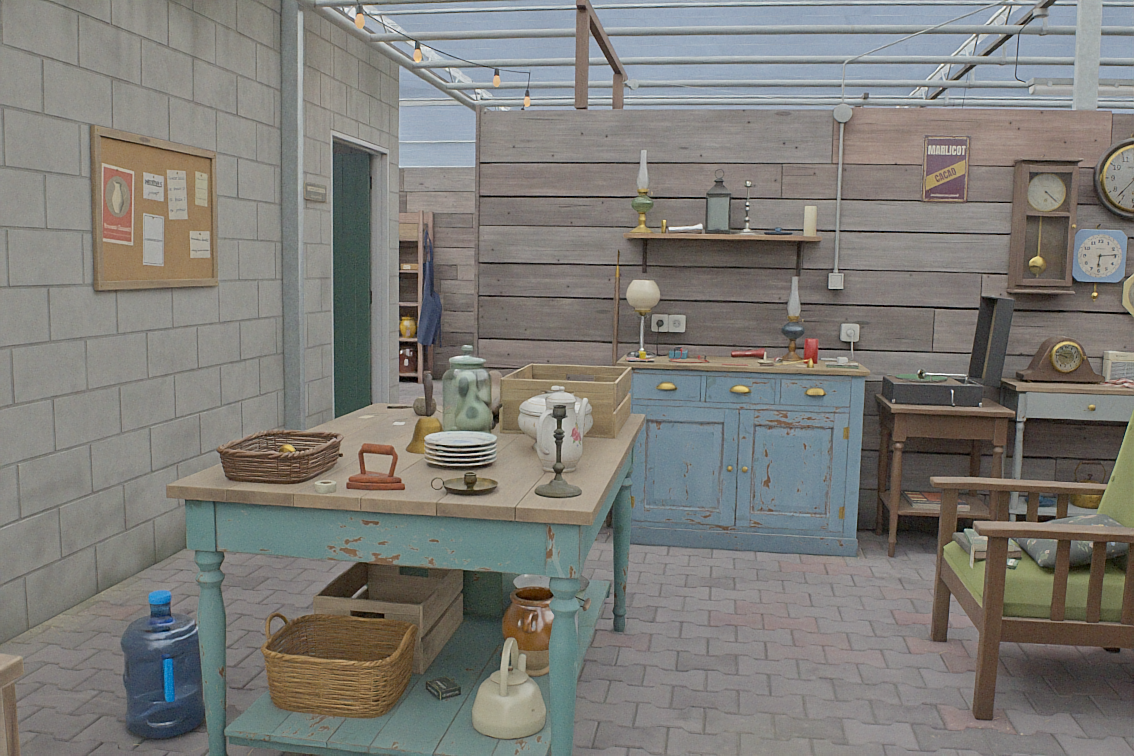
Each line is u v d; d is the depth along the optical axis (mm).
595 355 4952
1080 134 4458
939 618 3368
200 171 4309
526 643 2592
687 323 4858
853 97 8690
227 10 4490
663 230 4664
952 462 4727
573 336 4959
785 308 4773
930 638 3420
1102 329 4544
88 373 3599
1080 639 2714
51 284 3371
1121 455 3127
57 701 2775
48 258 3349
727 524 4473
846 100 7750
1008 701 2900
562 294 4944
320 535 2201
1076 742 2635
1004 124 4508
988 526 2711
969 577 2984
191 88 4220
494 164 4922
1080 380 4425
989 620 2740
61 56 3358
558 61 6466
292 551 2217
